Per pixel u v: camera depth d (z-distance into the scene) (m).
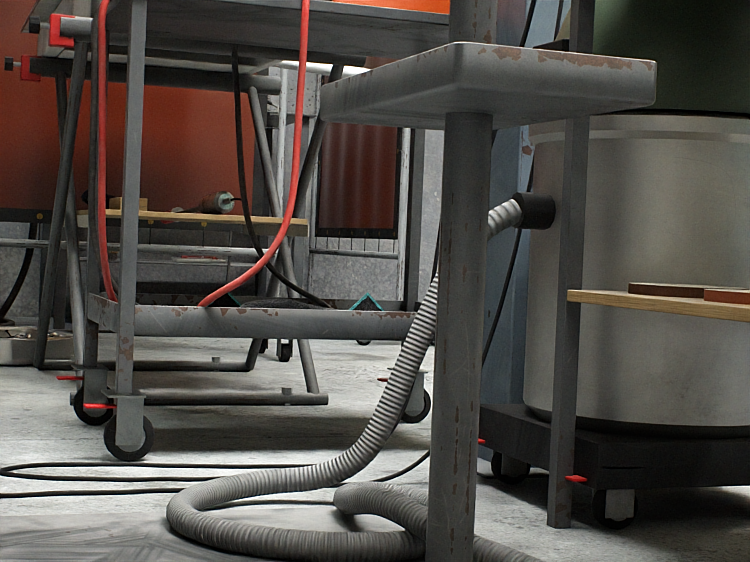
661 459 1.731
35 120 3.786
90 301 2.432
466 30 1.323
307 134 5.124
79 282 2.945
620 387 1.780
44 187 3.802
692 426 1.766
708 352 1.766
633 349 1.774
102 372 2.473
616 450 1.708
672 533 1.740
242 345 4.467
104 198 2.176
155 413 2.686
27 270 5.087
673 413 1.765
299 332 2.193
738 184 1.766
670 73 1.755
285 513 1.733
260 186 4.017
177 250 3.931
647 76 1.188
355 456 1.814
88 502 1.777
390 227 4.851
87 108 3.840
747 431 1.806
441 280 1.341
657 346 1.765
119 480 1.931
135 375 3.384
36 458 2.099
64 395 2.912
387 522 1.705
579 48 1.720
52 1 3.133
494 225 1.838
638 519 1.822
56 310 4.828
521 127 2.151
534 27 2.151
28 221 3.789
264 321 2.172
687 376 1.763
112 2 2.220
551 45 1.858
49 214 3.808
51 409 2.677
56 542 1.517
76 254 2.994
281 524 1.665
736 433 1.800
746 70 1.764
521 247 2.159
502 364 2.185
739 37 1.778
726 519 1.848
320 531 1.483
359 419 2.729
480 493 1.966
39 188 3.798
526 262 2.163
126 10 2.236
